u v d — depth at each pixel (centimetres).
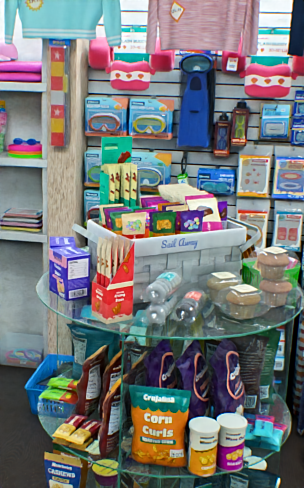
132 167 211.0
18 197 448.2
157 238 196.4
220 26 362.0
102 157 210.7
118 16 366.1
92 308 189.9
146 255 196.2
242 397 204.3
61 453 240.8
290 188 402.2
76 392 229.4
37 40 418.9
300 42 353.6
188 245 201.3
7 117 435.4
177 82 410.2
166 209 205.6
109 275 182.1
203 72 383.8
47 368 427.3
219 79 403.9
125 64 394.1
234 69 381.0
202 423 188.7
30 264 459.2
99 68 400.7
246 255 225.3
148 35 368.5
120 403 188.0
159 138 408.8
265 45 382.2
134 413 190.2
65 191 410.7
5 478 337.0
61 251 202.8
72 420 208.5
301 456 360.6
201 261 205.2
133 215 196.9
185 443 201.4
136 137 411.3
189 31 362.6
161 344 205.1
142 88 396.4
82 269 201.0
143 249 195.1
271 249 198.9
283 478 341.7
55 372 411.7
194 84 386.4
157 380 195.1
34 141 414.2
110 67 399.1
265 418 207.2
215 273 202.9
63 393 227.9
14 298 468.2
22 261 459.8
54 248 205.6
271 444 201.7
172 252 199.6
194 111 390.7
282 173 400.8
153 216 197.2
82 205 428.9
